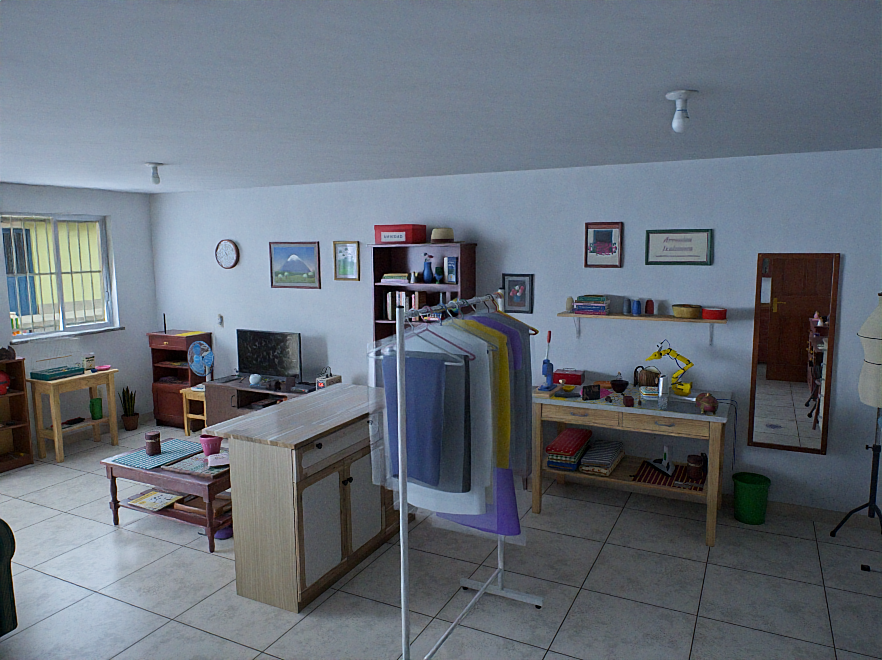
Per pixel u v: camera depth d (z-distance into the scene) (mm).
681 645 2864
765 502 4062
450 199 5005
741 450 4268
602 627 3004
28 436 5310
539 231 4713
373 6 1433
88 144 3324
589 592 3305
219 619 3098
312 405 3743
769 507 4224
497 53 1797
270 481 3113
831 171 3853
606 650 2834
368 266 5422
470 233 4963
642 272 4418
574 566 3572
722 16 1518
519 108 2536
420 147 3538
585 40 1689
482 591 3016
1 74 1965
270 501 3129
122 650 2867
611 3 1429
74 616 3135
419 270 5183
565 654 2810
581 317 4446
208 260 6247
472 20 1529
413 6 1435
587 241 4546
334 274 5564
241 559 3267
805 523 4085
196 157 3852
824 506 4086
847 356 3930
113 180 5142
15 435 5394
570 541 3870
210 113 2575
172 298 6537
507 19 1525
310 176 4984
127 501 4164
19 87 2127
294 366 5605
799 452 4113
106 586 3409
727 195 4122
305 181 5374
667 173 4269
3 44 1676
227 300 6197
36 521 4226
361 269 5457
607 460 4111
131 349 6417
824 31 1635
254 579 3243
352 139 3246
